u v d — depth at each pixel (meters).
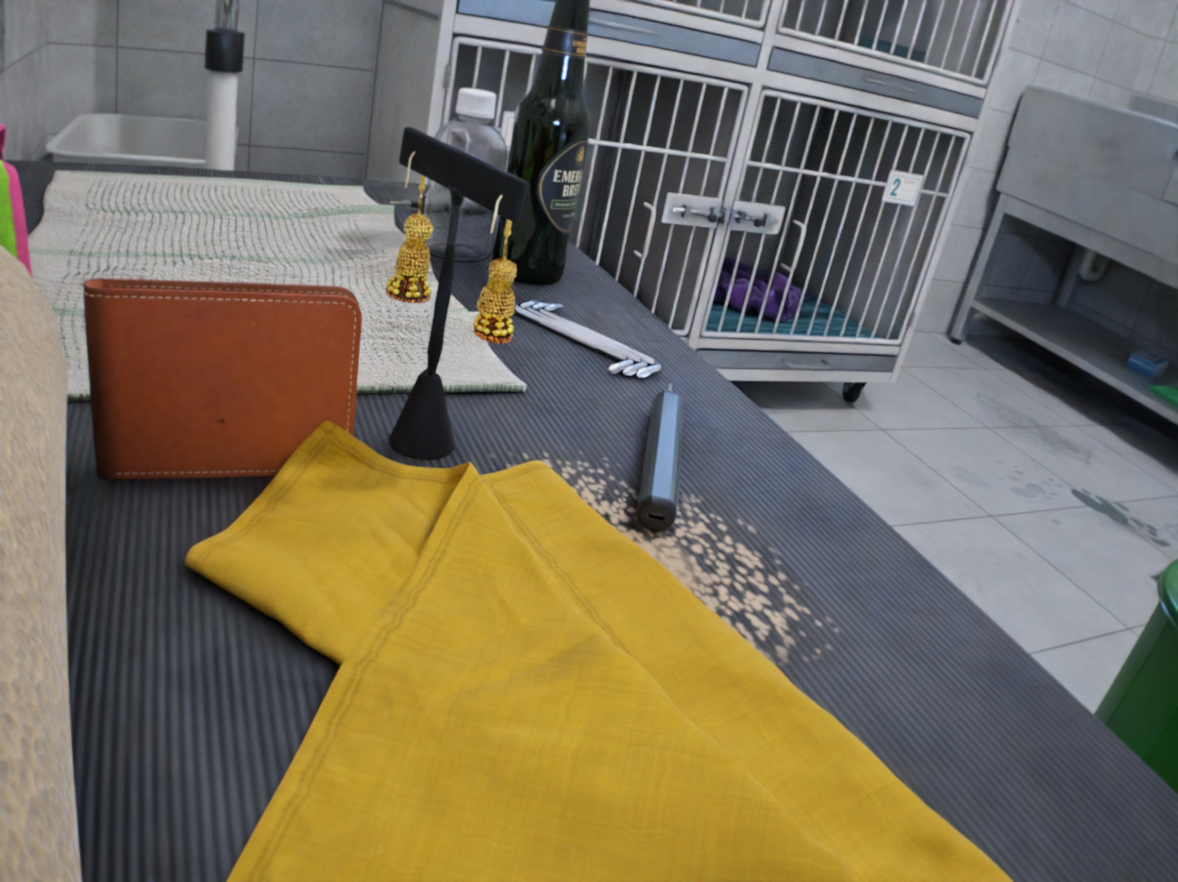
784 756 0.288
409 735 0.266
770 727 0.297
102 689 0.261
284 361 0.363
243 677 0.280
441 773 0.257
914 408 2.381
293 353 0.363
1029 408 2.581
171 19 1.773
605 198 2.314
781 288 2.138
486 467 0.432
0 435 0.196
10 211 0.432
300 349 0.363
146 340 0.338
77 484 0.353
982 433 2.316
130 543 0.327
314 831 0.233
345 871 0.224
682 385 0.571
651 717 0.277
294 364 0.366
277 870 0.220
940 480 1.997
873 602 0.388
